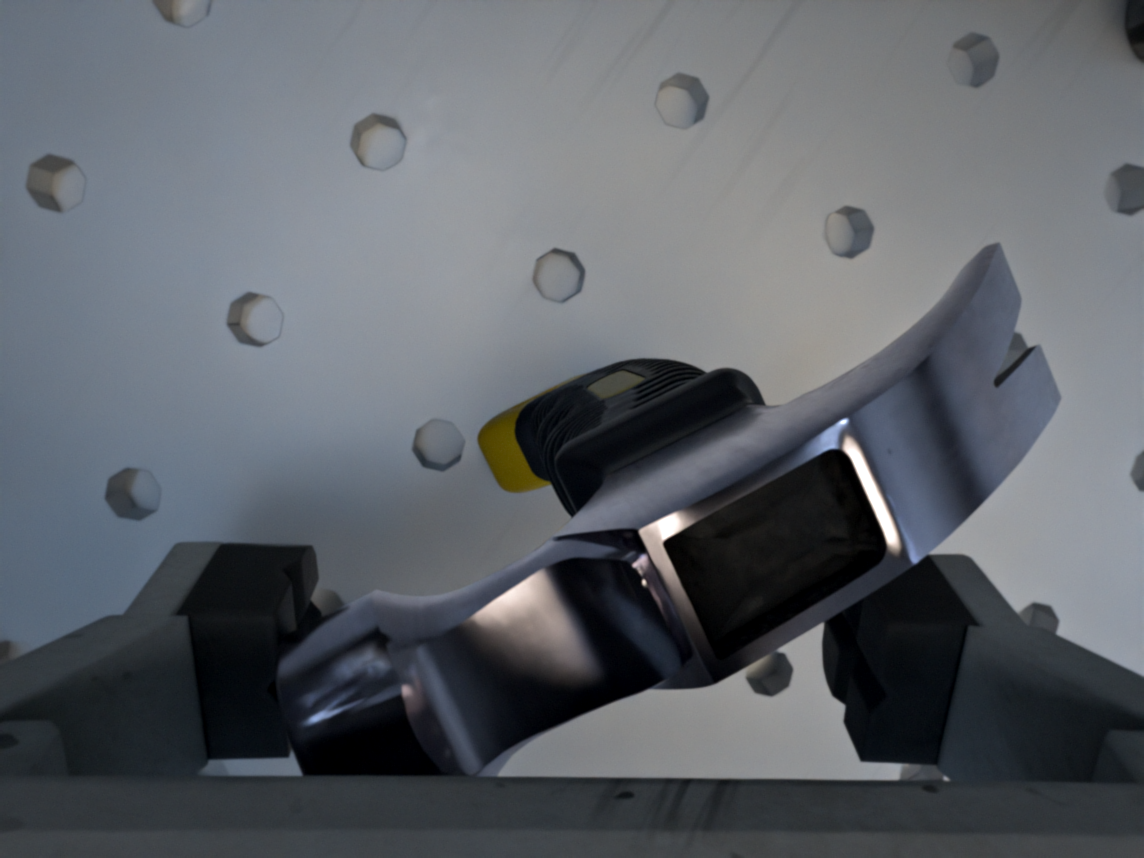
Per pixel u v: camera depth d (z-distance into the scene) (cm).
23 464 22.5
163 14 21.9
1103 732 8.6
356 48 22.1
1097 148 24.0
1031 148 23.9
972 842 5.8
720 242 23.4
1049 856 5.7
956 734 10.0
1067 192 24.1
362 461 23.2
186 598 9.6
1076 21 23.6
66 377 22.3
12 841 5.6
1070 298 24.5
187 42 21.7
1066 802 6.2
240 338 23.0
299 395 22.9
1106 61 23.8
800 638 24.9
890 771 25.6
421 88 22.3
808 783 6.4
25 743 7.4
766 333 23.8
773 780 6.4
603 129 22.8
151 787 6.1
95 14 21.5
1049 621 25.9
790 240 23.6
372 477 23.3
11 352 22.2
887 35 23.2
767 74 23.0
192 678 9.5
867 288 23.9
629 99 22.8
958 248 24.0
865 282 23.9
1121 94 23.9
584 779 6.3
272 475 23.1
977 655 9.6
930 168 23.7
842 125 23.4
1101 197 24.2
